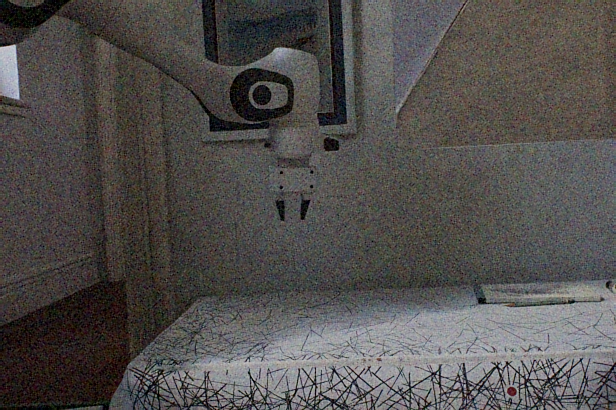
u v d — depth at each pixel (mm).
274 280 1573
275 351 1010
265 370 956
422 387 940
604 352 930
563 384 929
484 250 1543
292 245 1566
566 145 1520
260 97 1132
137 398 959
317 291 1569
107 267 3536
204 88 1216
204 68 1212
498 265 1543
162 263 1553
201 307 1378
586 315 1138
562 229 1531
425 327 1112
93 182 3543
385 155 1544
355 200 1553
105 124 3503
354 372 947
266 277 1574
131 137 1556
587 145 1518
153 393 954
